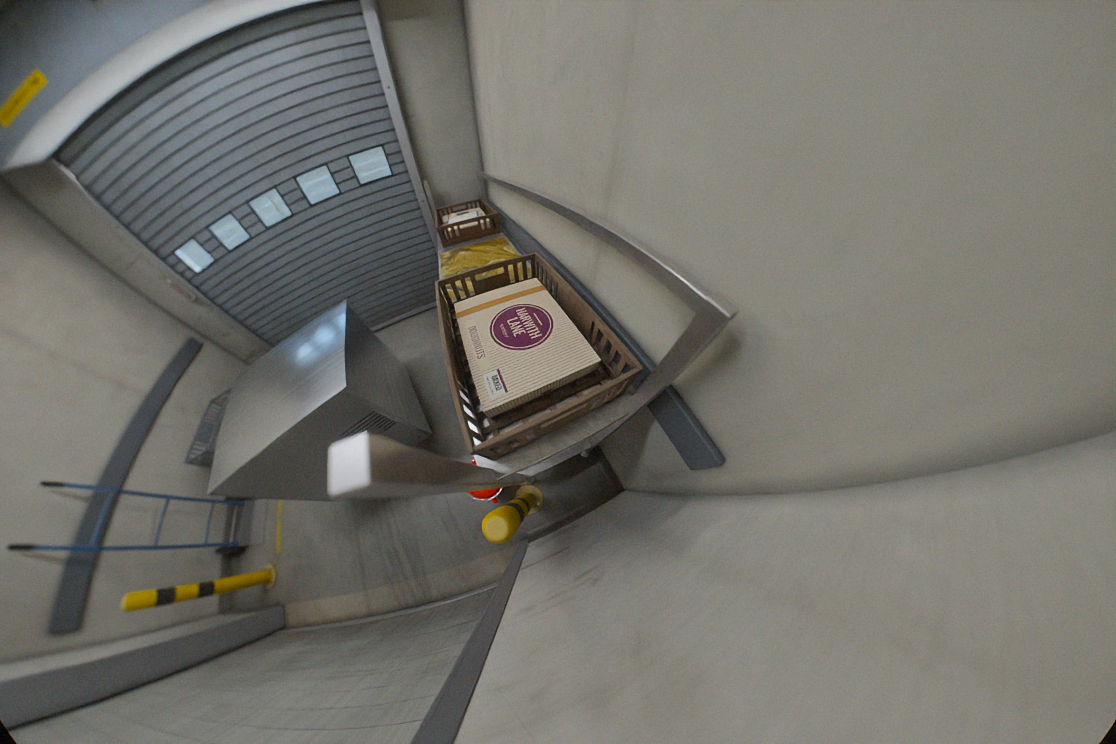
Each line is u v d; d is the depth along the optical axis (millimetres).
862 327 101
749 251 195
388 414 771
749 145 128
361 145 683
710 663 68
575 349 517
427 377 1501
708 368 332
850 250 92
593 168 374
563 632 191
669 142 208
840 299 116
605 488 1097
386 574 669
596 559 410
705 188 206
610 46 159
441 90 681
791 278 159
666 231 303
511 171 793
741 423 287
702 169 193
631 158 281
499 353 502
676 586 195
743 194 167
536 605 292
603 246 482
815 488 164
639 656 109
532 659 147
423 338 1744
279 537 576
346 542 717
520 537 915
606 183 367
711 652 78
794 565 104
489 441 322
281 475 436
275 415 426
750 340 239
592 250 532
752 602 102
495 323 563
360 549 717
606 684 88
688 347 271
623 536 471
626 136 260
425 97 675
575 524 828
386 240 1248
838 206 86
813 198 103
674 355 303
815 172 90
